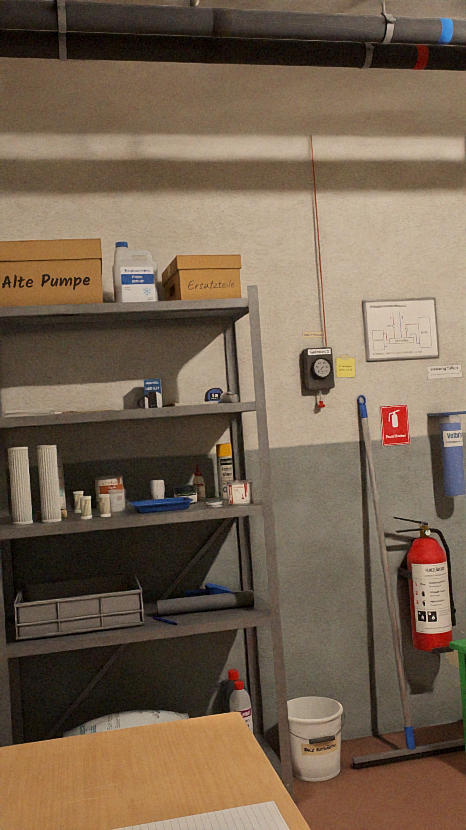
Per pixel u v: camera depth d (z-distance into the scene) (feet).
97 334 9.191
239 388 9.382
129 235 9.303
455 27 6.540
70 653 9.022
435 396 10.076
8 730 7.561
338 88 8.420
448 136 10.131
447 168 10.206
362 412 9.762
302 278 9.749
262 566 9.529
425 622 9.443
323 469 9.728
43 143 9.127
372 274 9.942
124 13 5.954
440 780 8.442
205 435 9.431
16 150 9.058
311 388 9.554
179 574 9.315
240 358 9.540
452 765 8.776
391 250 10.007
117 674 9.127
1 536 7.605
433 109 9.188
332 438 9.764
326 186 9.843
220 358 9.488
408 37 6.503
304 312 9.737
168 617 8.363
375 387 9.909
